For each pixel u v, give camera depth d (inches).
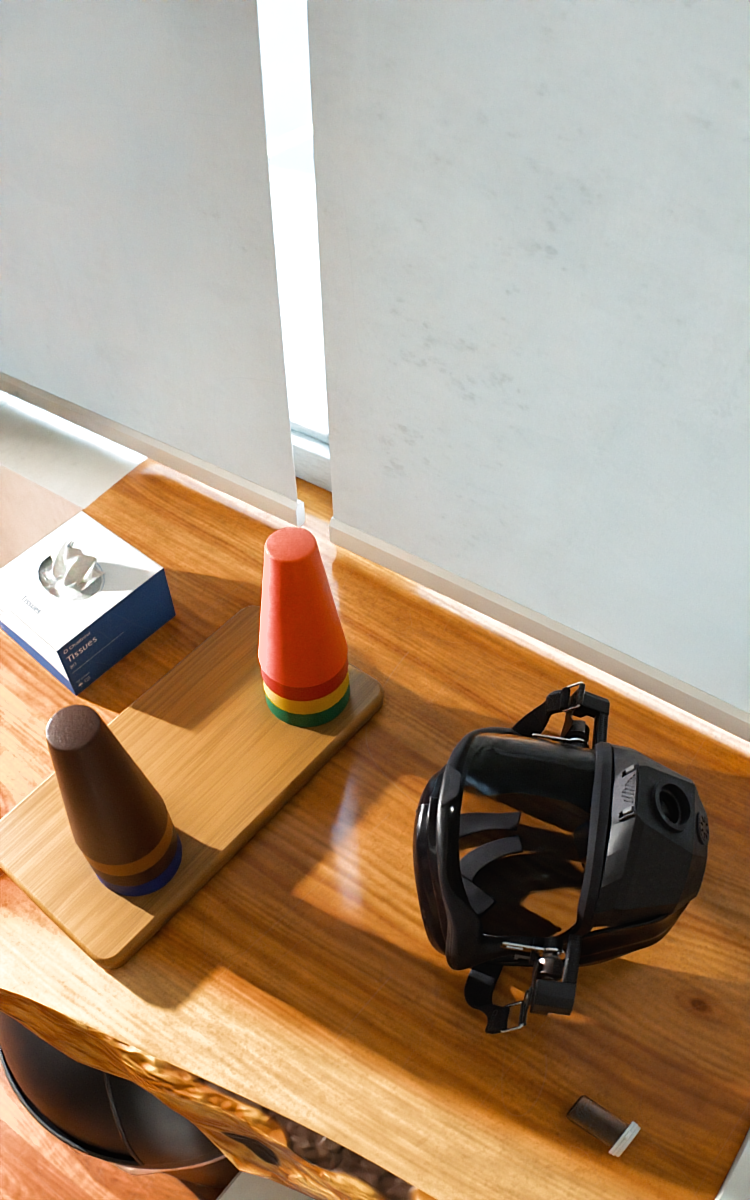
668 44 15.00
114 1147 27.65
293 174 127.52
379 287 23.70
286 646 24.76
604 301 20.14
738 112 15.21
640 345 20.38
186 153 23.99
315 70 19.85
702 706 26.97
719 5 13.84
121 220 27.46
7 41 24.30
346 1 18.01
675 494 22.70
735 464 20.99
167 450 34.72
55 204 28.70
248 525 34.01
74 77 24.04
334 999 22.51
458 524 28.34
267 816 25.64
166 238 26.92
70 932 22.92
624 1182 19.04
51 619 27.98
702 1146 19.48
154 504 34.88
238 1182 22.17
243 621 30.02
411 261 22.51
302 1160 19.94
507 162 18.99
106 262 29.34
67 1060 26.31
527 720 26.90
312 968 23.08
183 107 22.82
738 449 20.66
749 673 25.18
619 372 21.25
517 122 18.13
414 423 26.48
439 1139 20.02
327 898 24.43
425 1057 21.45
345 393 27.27
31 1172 43.04
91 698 28.87
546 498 25.47
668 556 24.21
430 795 23.16
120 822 21.14
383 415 26.99
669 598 25.20
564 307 20.89
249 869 25.00
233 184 23.91
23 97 25.78
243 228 24.89
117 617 28.73
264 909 24.20
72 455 37.10
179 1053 21.47
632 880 20.27
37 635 27.62
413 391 25.64
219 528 33.93
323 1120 20.37
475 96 18.21
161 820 22.57
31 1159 43.56
